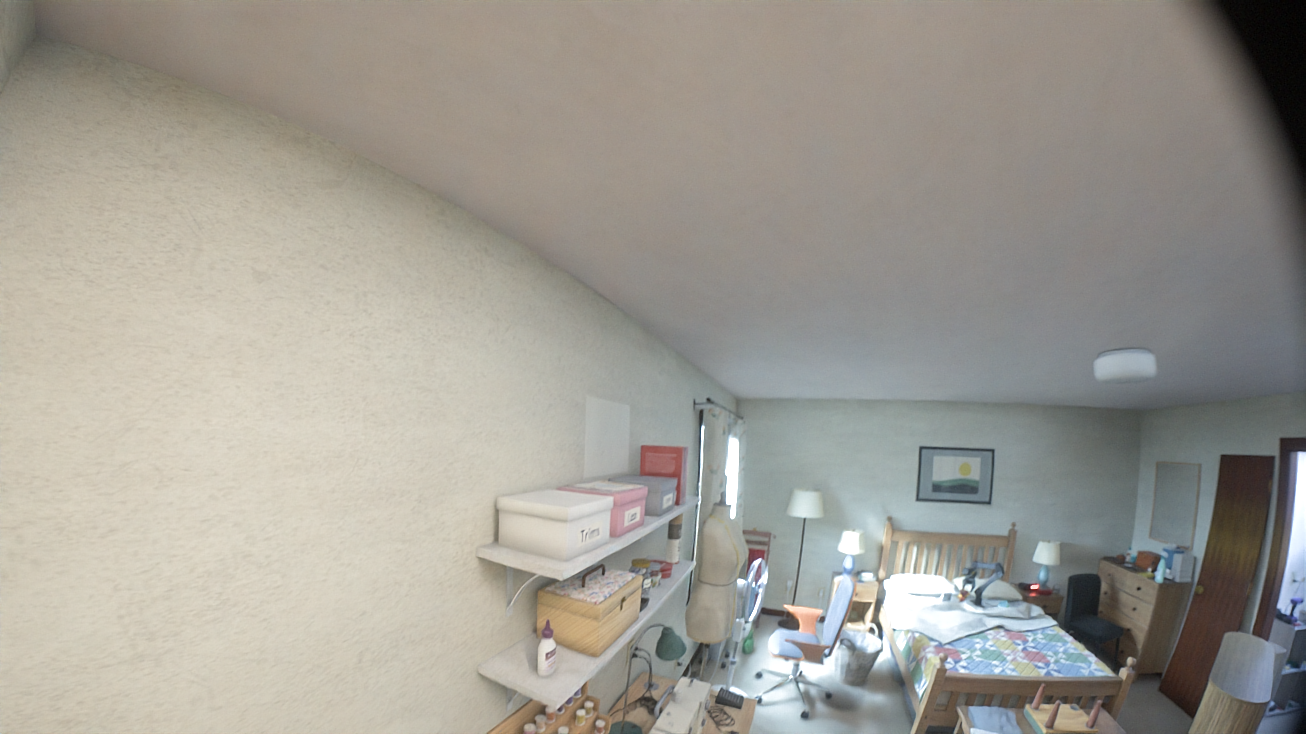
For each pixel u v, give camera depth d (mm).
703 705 1168
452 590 787
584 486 1065
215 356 412
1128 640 1036
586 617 916
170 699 333
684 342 1864
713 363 2320
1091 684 798
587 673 827
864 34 237
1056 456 2055
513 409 938
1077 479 1891
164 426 361
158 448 356
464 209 764
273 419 487
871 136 394
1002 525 2409
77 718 224
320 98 401
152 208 309
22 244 185
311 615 531
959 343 1209
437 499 753
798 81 343
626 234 859
